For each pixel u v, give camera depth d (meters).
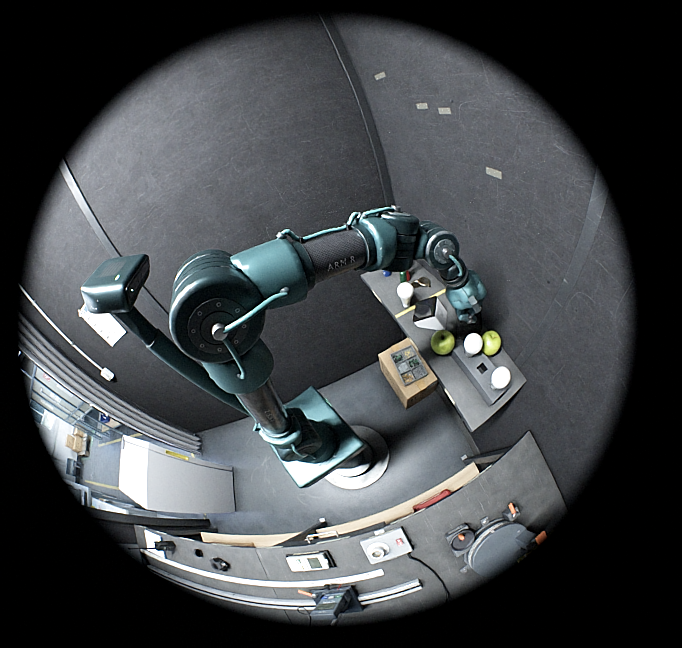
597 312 0.149
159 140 0.333
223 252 0.235
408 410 1.352
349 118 0.513
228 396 0.527
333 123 0.519
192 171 0.480
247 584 0.245
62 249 0.305
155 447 0.771
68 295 0.427
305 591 0.233
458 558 0.214
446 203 0.524
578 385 0.214
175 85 0.203
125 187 0.374
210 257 0.207
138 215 0.475
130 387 0.964
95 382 0.714
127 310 0.225
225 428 1.632
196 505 0.781
